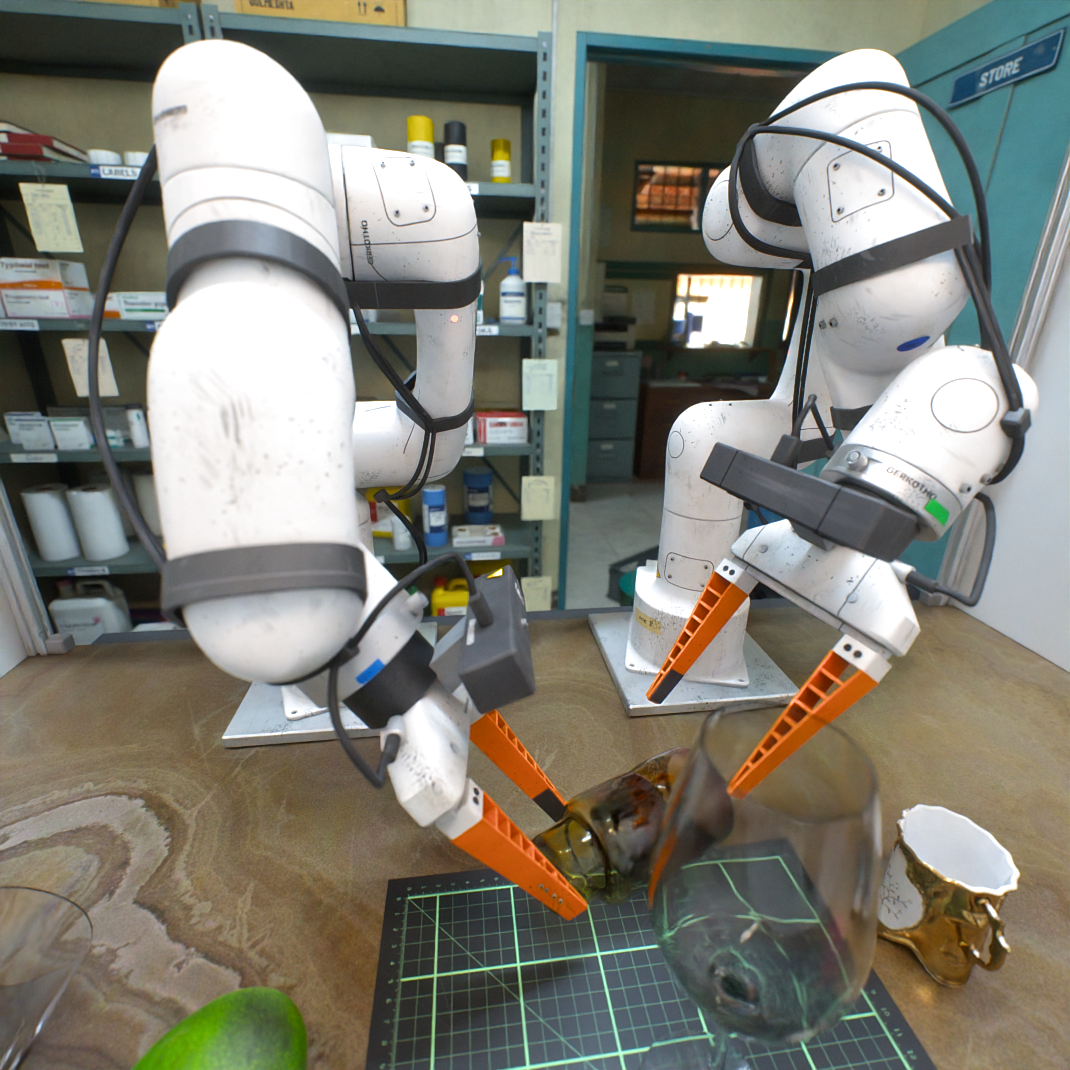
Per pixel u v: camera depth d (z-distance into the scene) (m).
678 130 4.222
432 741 0.286
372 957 0.342
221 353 0.211
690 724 0.543
